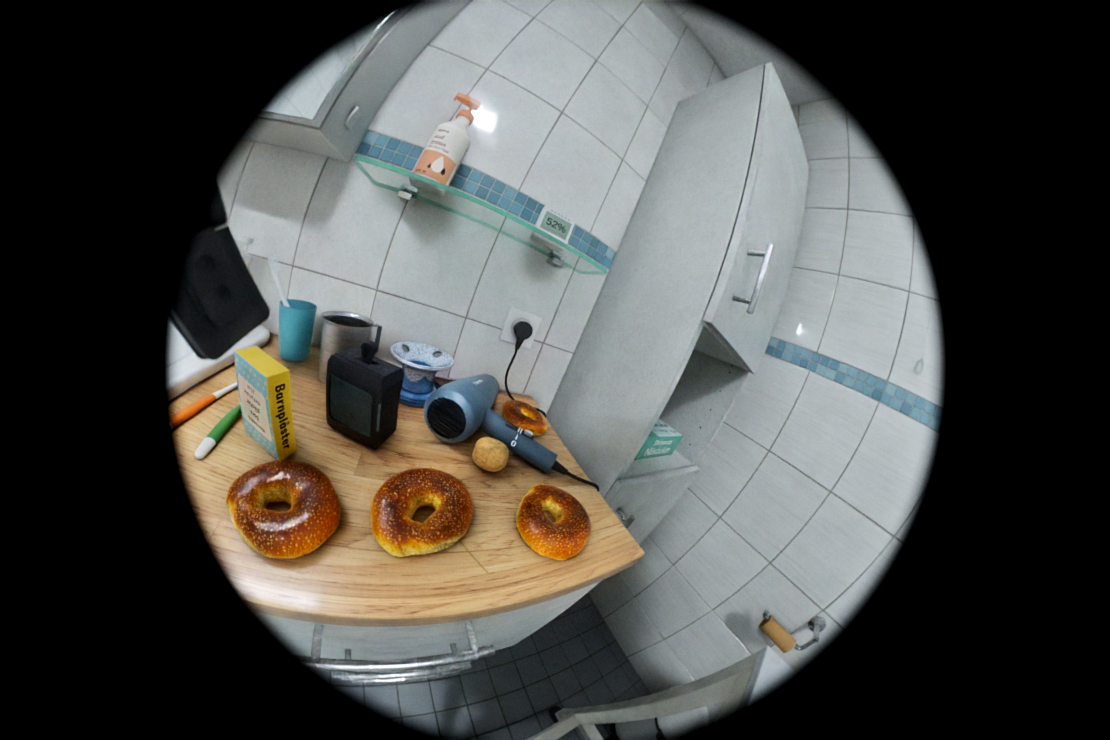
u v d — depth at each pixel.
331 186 0.246
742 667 0.110
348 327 0.258
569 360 0.627
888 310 0.226
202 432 0.076
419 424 0.311
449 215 0.374
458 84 0.251
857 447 0.263
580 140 0.401
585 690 0.356
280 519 0.080
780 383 0.473
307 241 0.263
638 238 0.494
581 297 0.569
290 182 0.198
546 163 0.401
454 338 0.476
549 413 0.648
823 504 0.292
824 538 0.257
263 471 0.097
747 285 0.332
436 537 0.151
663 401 0.361
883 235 0.213
